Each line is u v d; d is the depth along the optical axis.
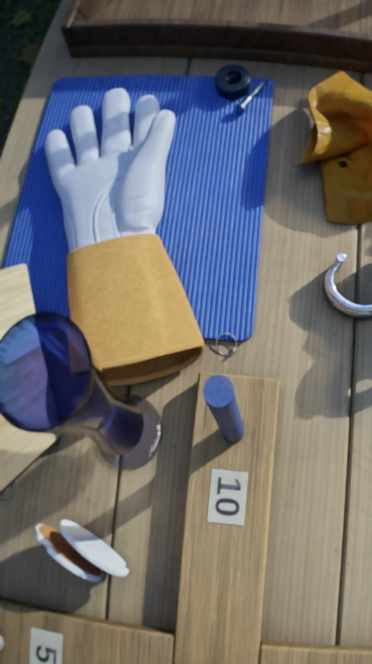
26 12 1.529
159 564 0.441
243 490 0.440
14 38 1.510
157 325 0.436
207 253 0.512
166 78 0.566
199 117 0.553
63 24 0.529
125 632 0.404
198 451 0.447
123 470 0.460
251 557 0.427
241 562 0.426
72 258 0.464
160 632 0.411
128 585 0.435
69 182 0.496
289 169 0.546
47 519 0.444
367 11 0.593
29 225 0.511
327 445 0.477
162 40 0.553
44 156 0.533
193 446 0.448
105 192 0.485
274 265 0.517
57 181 0.502
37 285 0.495
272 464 0.449
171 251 0.511
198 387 0.461
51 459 0.458
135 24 0.531
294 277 0.515
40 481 0.452
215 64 0.579
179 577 0.420
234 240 0.517
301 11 0.586
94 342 0.429
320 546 0.454
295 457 0.472
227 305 0.500
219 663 0.403
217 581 0.421
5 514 0.442
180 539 0.448
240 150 0.544
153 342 0.430
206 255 0.512
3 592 0.423
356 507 0.464
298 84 0.577
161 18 0.534
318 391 0.489
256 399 0.461
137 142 0.517
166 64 0.576
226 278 0.507
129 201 0.474
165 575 0.439
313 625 0.436
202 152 0.542
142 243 0.467
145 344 0.428
